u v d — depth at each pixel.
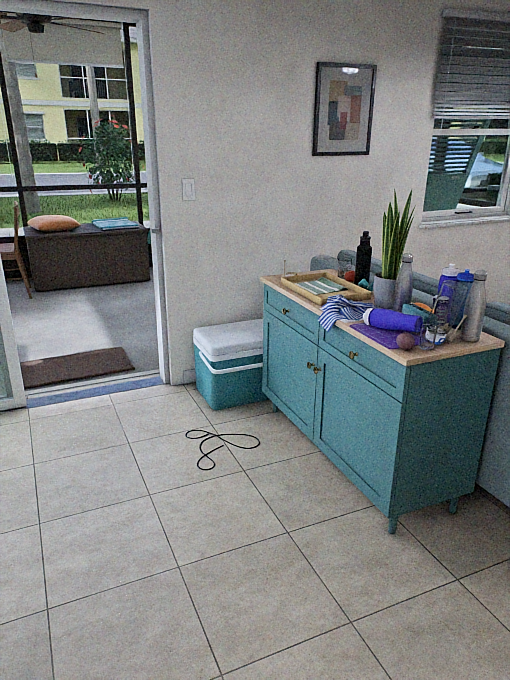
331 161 3.303
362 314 2.229
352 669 1.625
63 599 1.857
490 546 2.106
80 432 2.864
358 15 3.058
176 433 2.859
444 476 2.116
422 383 1.884
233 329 3.206
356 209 3.495
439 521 2.235
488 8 3.381
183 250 3.113
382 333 2.023
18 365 3.012
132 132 5.713
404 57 3.262
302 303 2.418
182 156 2.927
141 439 2.802
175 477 2.499
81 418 3.001
